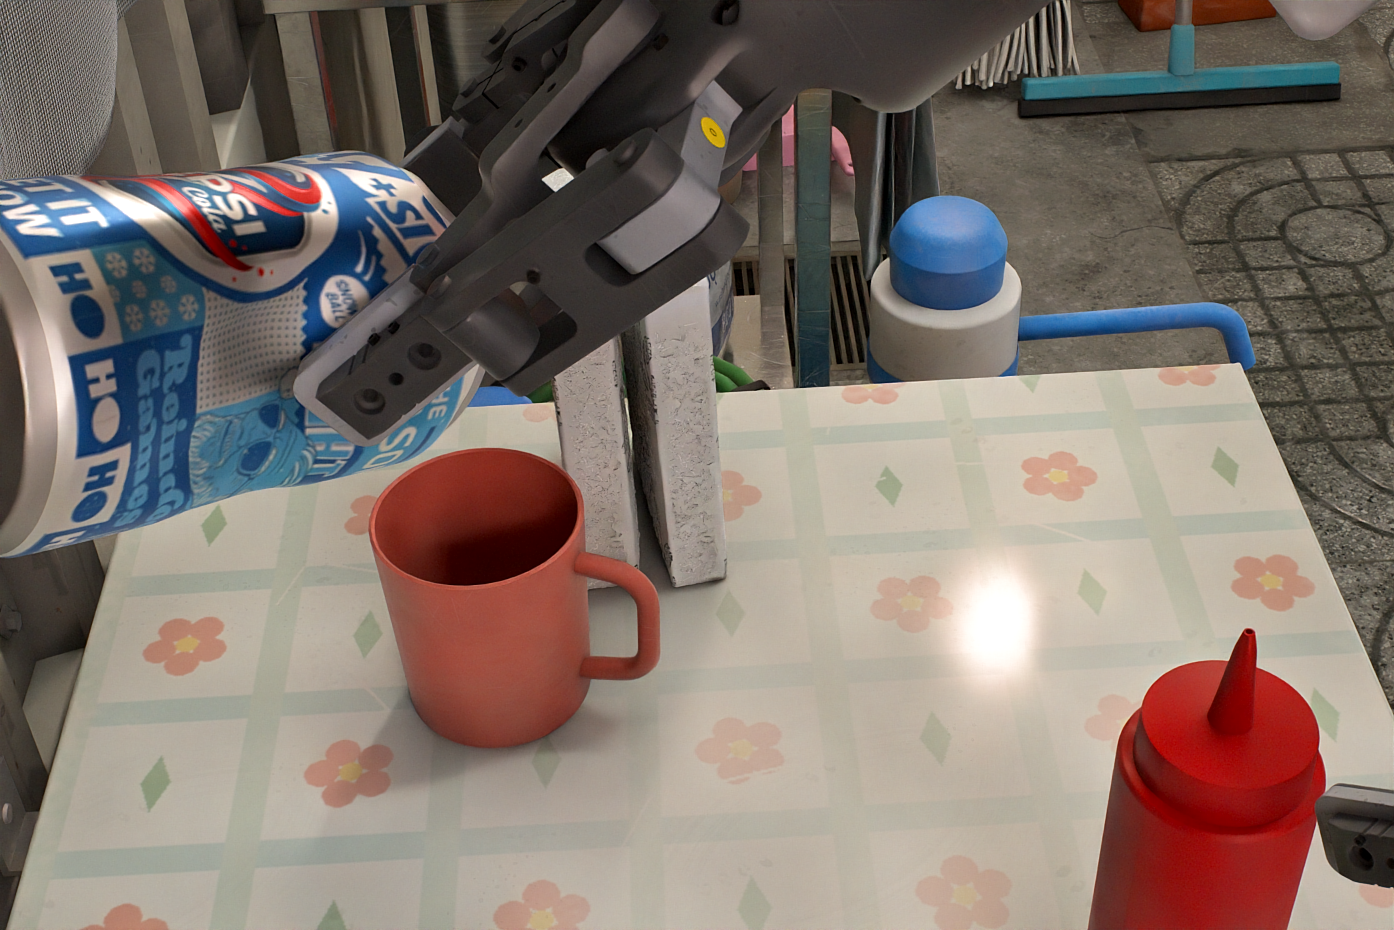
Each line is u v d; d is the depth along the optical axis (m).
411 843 0.709
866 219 1.493
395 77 1.836
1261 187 2.519
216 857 0.708
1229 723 0.498
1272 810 0.494
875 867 0.692
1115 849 0.527
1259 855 0.498
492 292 0.338
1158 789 0.503
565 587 0.706
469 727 0.734
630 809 0.718
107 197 0.358
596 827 0.712
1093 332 1.132
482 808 0.721
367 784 0.732
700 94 0.337
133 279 0.350
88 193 0.357
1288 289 2.338
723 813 0.714
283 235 0.378
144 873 0.703
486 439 0.892
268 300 0.377
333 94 1.634
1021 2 0.340
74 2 0.565
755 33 0.334
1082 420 0.885
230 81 1.254
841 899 0.682
